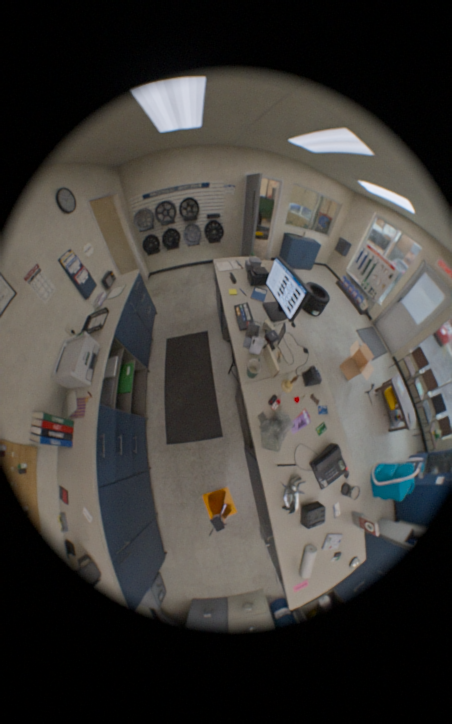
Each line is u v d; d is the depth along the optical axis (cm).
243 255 313.9
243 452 136.1
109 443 71.5
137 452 103.1
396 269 152.4
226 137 89.4
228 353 199.6
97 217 142.4
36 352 41.5
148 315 191.7
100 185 76.5
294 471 55.9
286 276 84.9
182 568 53.8
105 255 130.3
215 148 119.6
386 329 223.1
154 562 41.4
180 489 110.1
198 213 221.7
